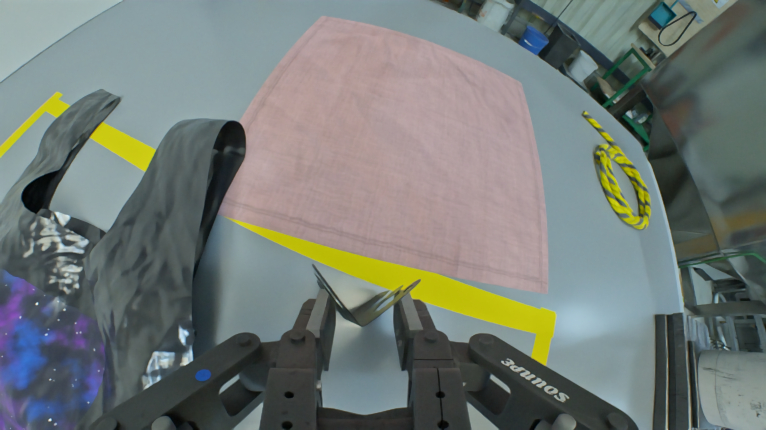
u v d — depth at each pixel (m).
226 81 0.202
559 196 0.227
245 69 0.212
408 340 0.085
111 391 0.072
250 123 0.187
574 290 0.187
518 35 2.390
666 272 0.239
